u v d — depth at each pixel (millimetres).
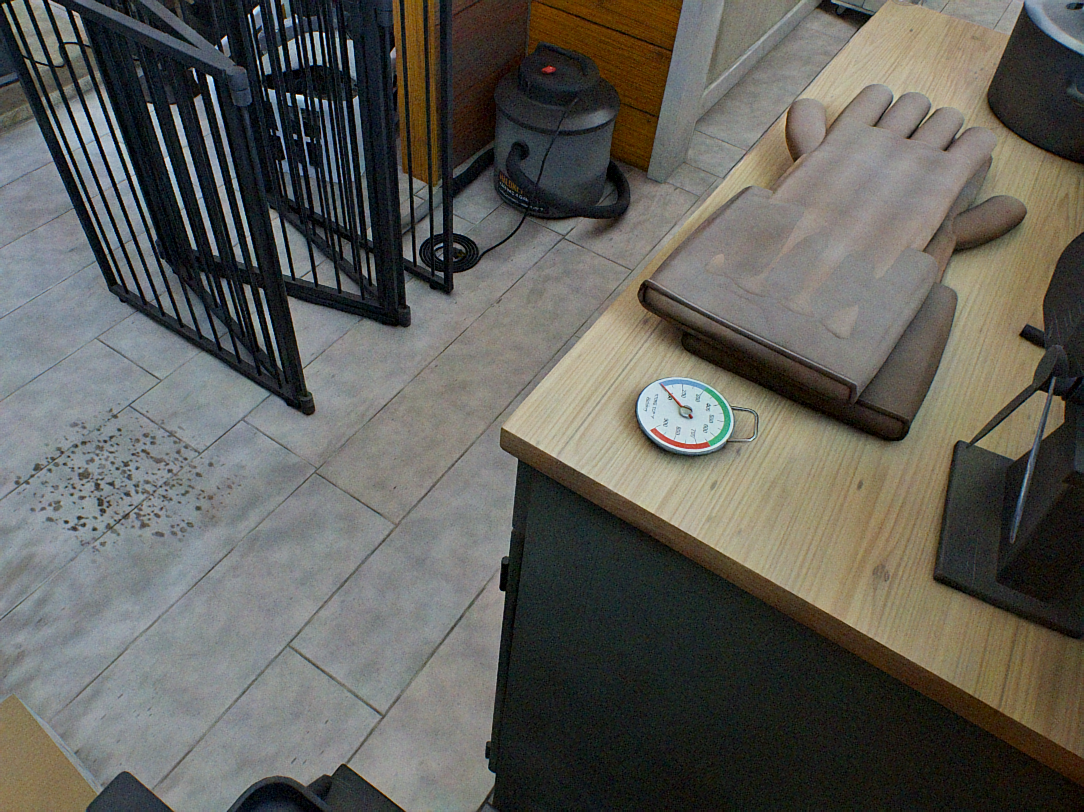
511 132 1975
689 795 757
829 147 667
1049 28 740
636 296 604
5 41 1376
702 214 675
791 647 514
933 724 482
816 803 626
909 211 615
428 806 1195
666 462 506
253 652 1324
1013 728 421
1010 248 676
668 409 517
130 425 1597
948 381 570
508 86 1990
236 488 1522
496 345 1811
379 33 1332
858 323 535
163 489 1509
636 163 2285
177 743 1226
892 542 481
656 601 572
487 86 2172
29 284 1827
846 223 600
